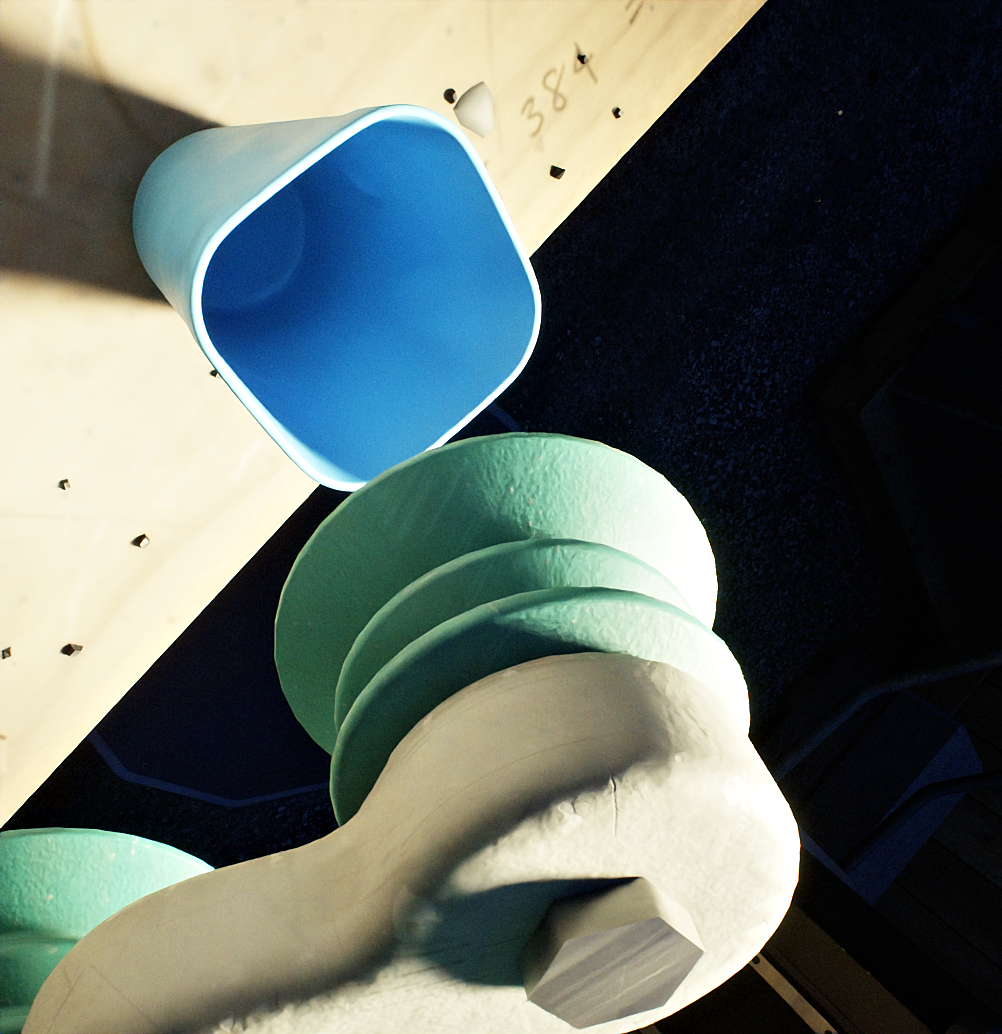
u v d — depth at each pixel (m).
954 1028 0.518
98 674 0.282
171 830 1.306
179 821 1.306
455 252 0.202
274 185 0.150
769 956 0.595
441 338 0.211
